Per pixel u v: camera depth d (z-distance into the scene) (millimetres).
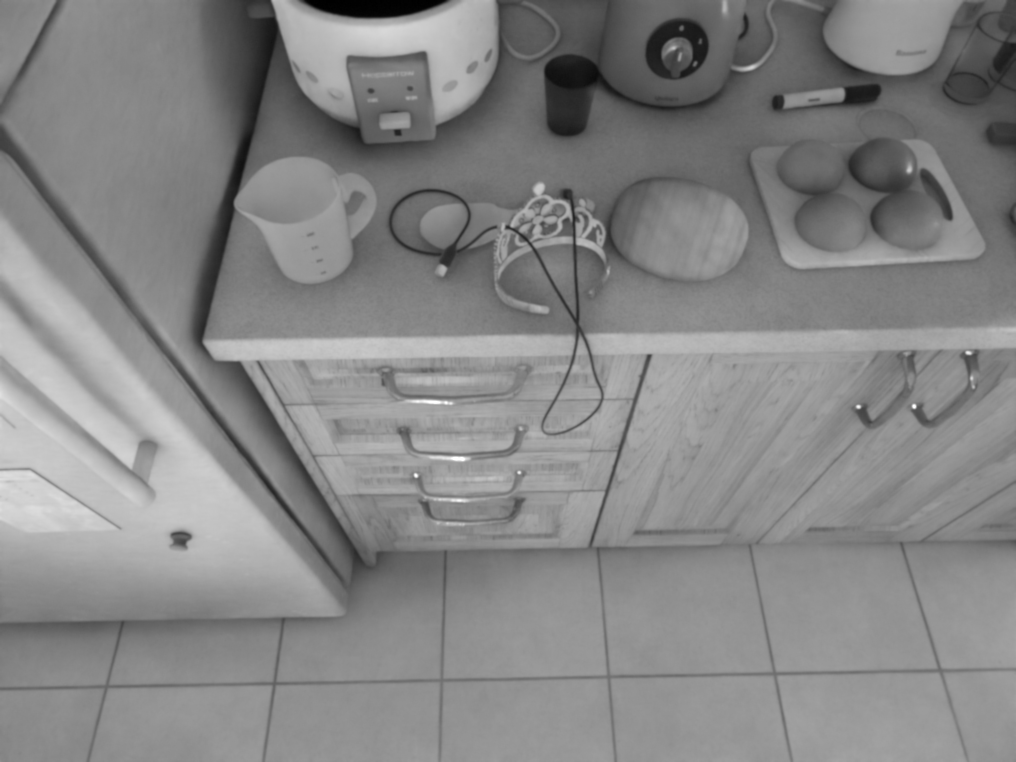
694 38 798
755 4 1002
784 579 1501
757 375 861
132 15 624
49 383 622
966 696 1384
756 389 885
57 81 517
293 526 1073
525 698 1384
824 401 930
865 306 732
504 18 986
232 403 839
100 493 841
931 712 1370
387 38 729
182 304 713
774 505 1238
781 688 1392
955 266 759
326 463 1051
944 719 1363
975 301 735
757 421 961
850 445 1033
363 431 966
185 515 909
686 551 1532
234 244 776
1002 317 725
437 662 1418
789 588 1491
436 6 736
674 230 718
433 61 764
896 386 883
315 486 1200
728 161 841
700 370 841
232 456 837
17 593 1221
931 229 745
